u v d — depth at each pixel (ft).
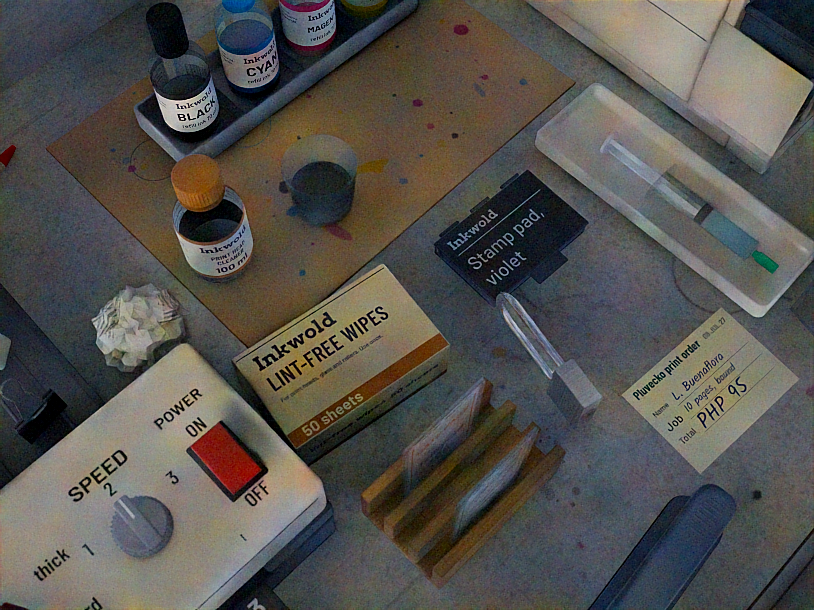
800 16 2.063
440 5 2.654
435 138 2.449
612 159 2.426
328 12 2.423
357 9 2.567
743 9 2.118
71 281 2.265
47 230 2.328
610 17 2.437
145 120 2.378
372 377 2.004
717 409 2.130
